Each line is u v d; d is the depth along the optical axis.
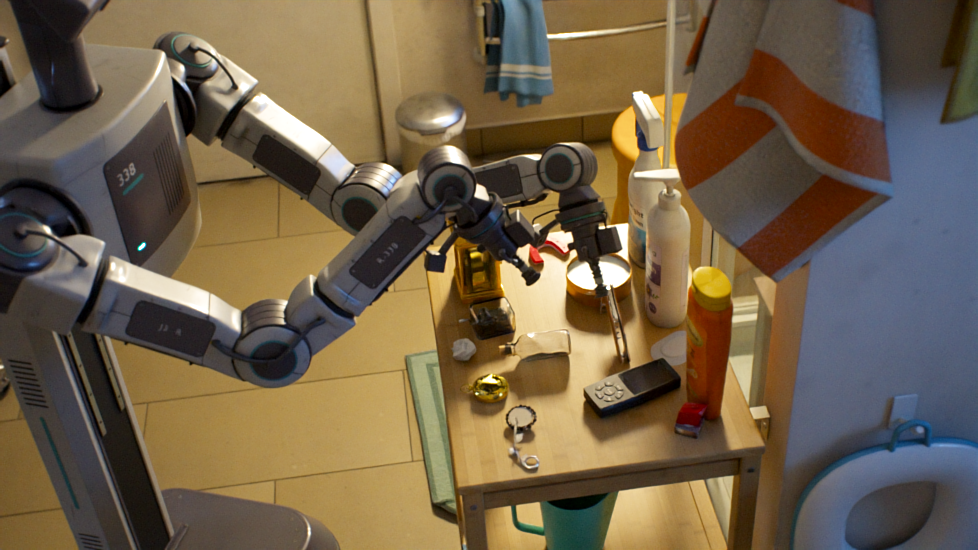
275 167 1.807
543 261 1.950
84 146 1.499
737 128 1.337
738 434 1.645
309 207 3.529
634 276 1.919
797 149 1.273
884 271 1.466
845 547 1.712
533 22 3.281
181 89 1.719
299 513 2.291
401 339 3.058
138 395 2.951
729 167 1.368
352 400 2.897
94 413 1.931
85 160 1.505
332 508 2.640
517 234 1.548
